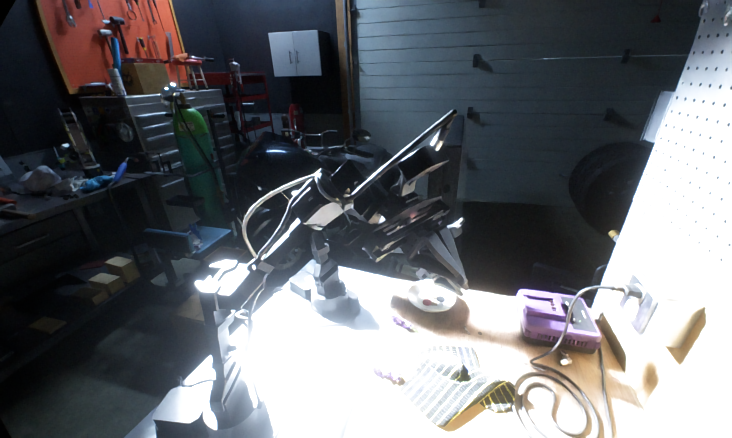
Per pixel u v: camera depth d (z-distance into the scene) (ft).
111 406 5.109
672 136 1.889
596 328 2.358
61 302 6.521
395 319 2.723
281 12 11.877
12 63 7.045
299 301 3.693
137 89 8.532
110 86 8.578
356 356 2.963
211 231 7.177
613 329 2.452
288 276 7.807
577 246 9.340
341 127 13.278
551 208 11.890
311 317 3.407
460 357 2.370
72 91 8.209
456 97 11.283
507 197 12.391
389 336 2.590
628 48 9.400
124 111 7.923
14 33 6.963
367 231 10.495
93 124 8.160
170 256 6.370
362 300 3.688
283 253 1.619
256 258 1.608
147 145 8.425
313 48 11.149
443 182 7.168
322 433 2.335
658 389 1.893
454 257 1.259
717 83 1.579
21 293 6.820
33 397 5.253
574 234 10.012
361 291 3.839
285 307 3.603
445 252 1.239
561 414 1.979
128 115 7.945
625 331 2.291
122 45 9.381
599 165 9.281
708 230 1.553
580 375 2.226
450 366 2.210
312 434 2.330
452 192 7.199
